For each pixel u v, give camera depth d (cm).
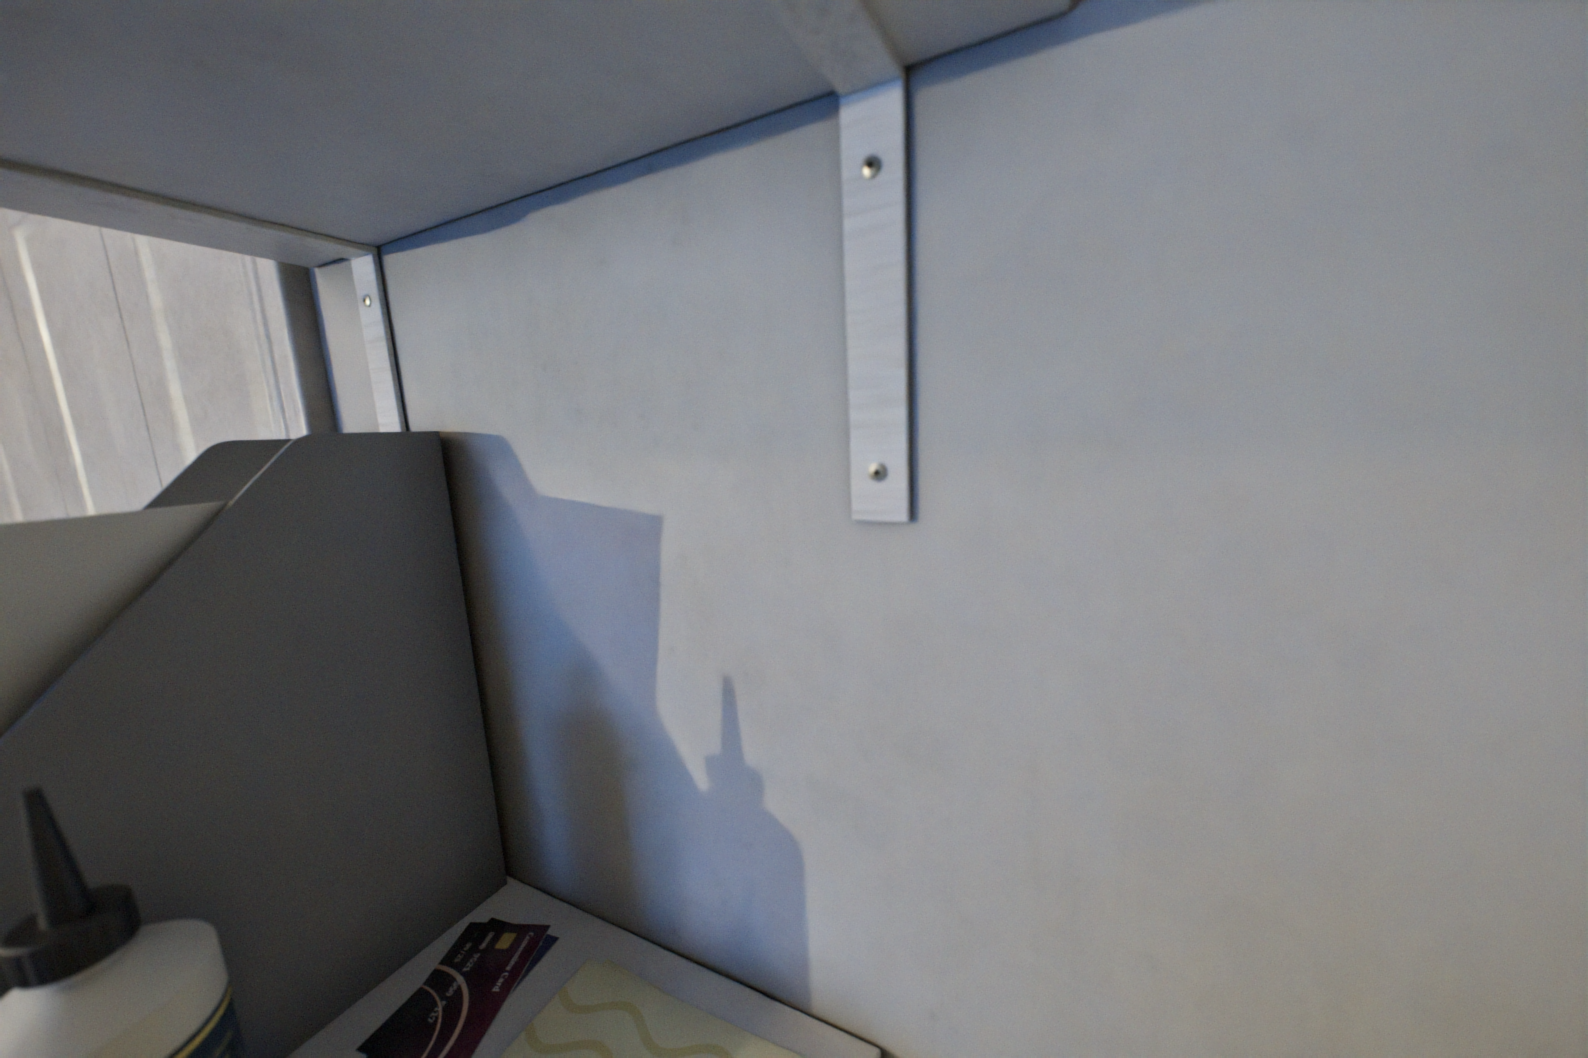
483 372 33.2
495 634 37.1
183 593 25.3
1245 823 19.7
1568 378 14.7
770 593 26.9
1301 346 16.9
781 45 18.8
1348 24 15.3
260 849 28.1
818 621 26.0
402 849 34.0
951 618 23.2
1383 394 16.3
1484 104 14.5
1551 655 15.7
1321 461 17.2
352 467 30.9
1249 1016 20.7
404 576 33.5
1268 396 17.4
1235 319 17.5
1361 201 15.8
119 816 23.9
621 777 34.0
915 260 21.4
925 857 25.6
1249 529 18.2
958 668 23.4
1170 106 17.3
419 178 26.7
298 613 29.1
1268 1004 20.4
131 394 64.9
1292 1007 20.1
